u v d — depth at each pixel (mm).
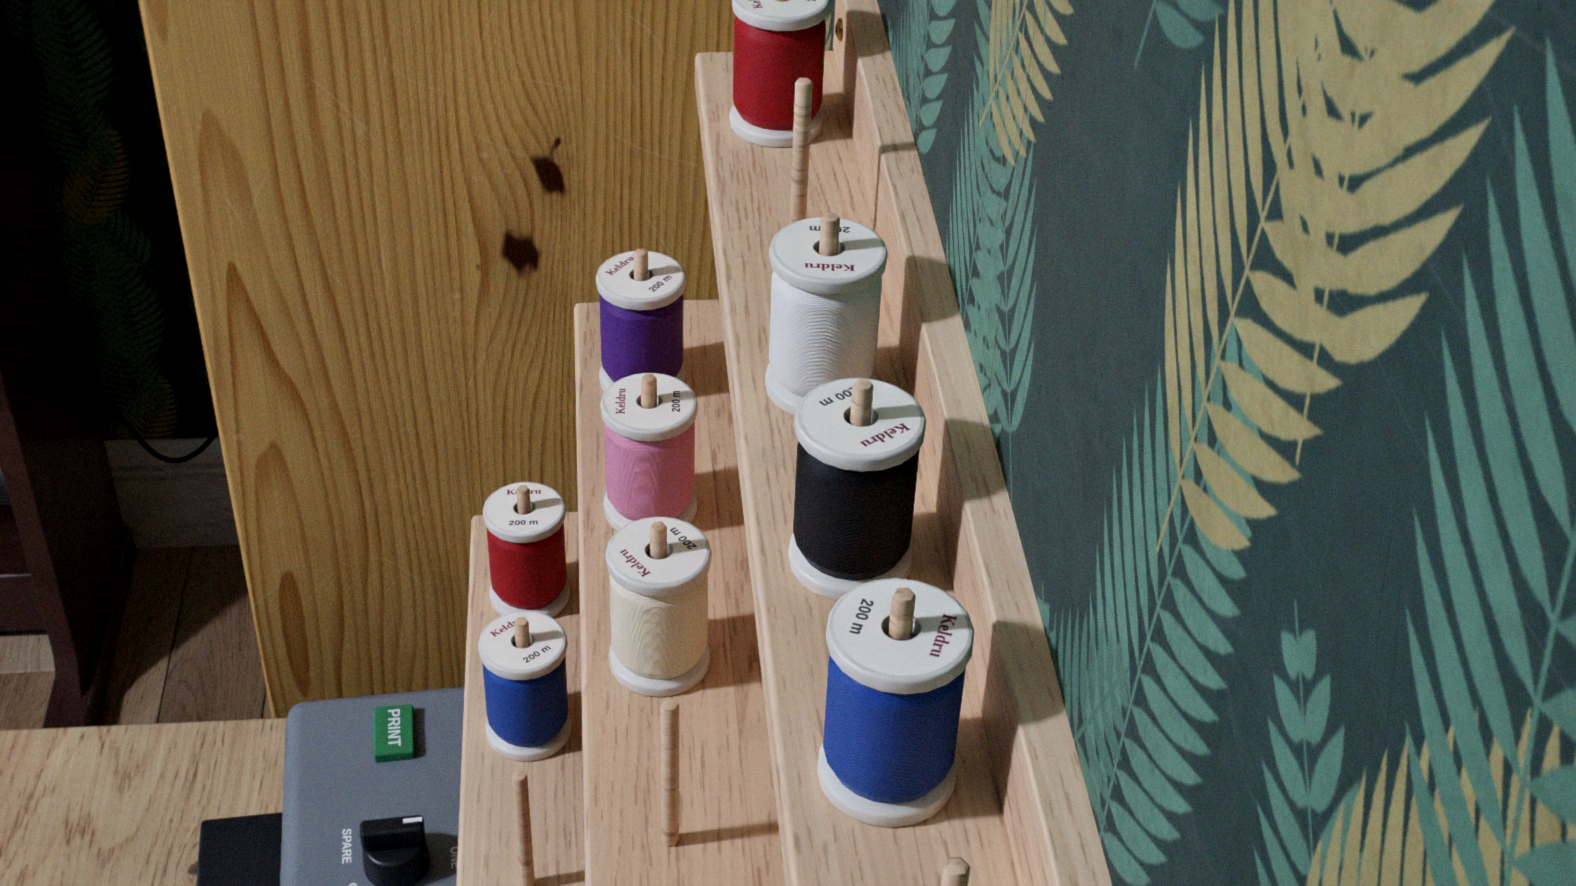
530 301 947
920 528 516
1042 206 435
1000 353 486
